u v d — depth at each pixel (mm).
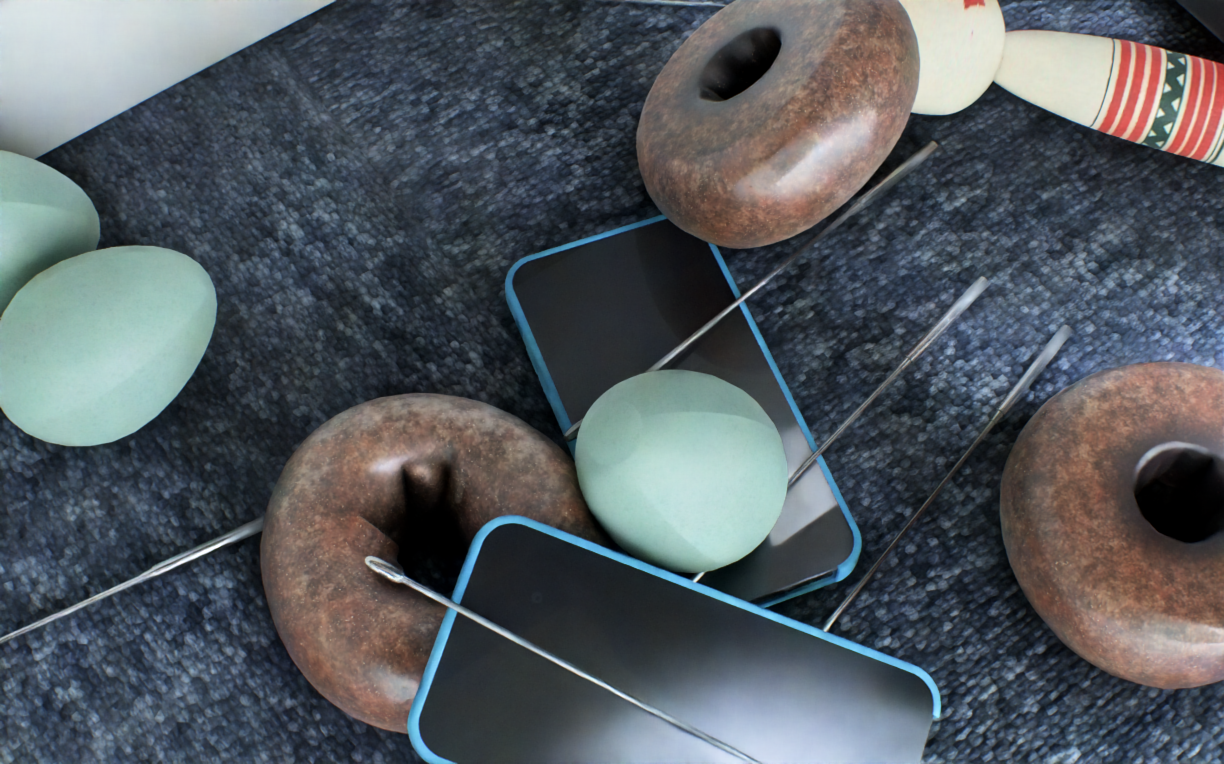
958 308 623
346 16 705
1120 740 557
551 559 527
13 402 570
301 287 639
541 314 624
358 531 548
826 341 631
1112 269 648
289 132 675
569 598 526
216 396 616
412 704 515
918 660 570
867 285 643
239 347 626
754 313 636
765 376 613
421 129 676
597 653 524
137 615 574
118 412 572
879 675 538
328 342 628
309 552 540
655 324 623
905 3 642
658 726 523
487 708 515
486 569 523
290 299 637
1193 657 533
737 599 535
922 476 604
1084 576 540
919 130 680
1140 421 565
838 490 591
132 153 669
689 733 524
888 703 537
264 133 675
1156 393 570
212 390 617
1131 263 650
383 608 532
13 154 608
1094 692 565
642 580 531
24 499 595
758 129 584
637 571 531
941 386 622
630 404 523
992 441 611
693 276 633
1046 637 575
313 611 533
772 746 528
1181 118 647
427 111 681
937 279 645
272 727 556
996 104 687
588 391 609
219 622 574
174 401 615
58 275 572
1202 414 567
